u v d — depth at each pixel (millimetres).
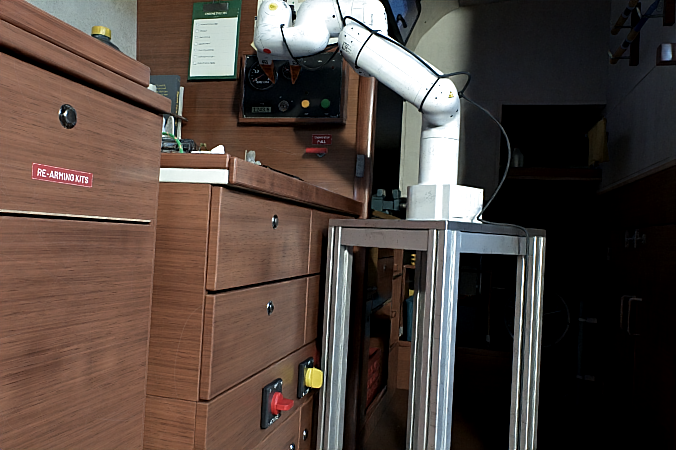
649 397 1717
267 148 1647
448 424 926
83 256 601
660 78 1825
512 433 1104
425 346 935
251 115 1622
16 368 519
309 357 1153
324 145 1602
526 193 4052
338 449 1138
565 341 2746
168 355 748
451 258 933
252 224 845
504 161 4561
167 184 758
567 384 2662
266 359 928
